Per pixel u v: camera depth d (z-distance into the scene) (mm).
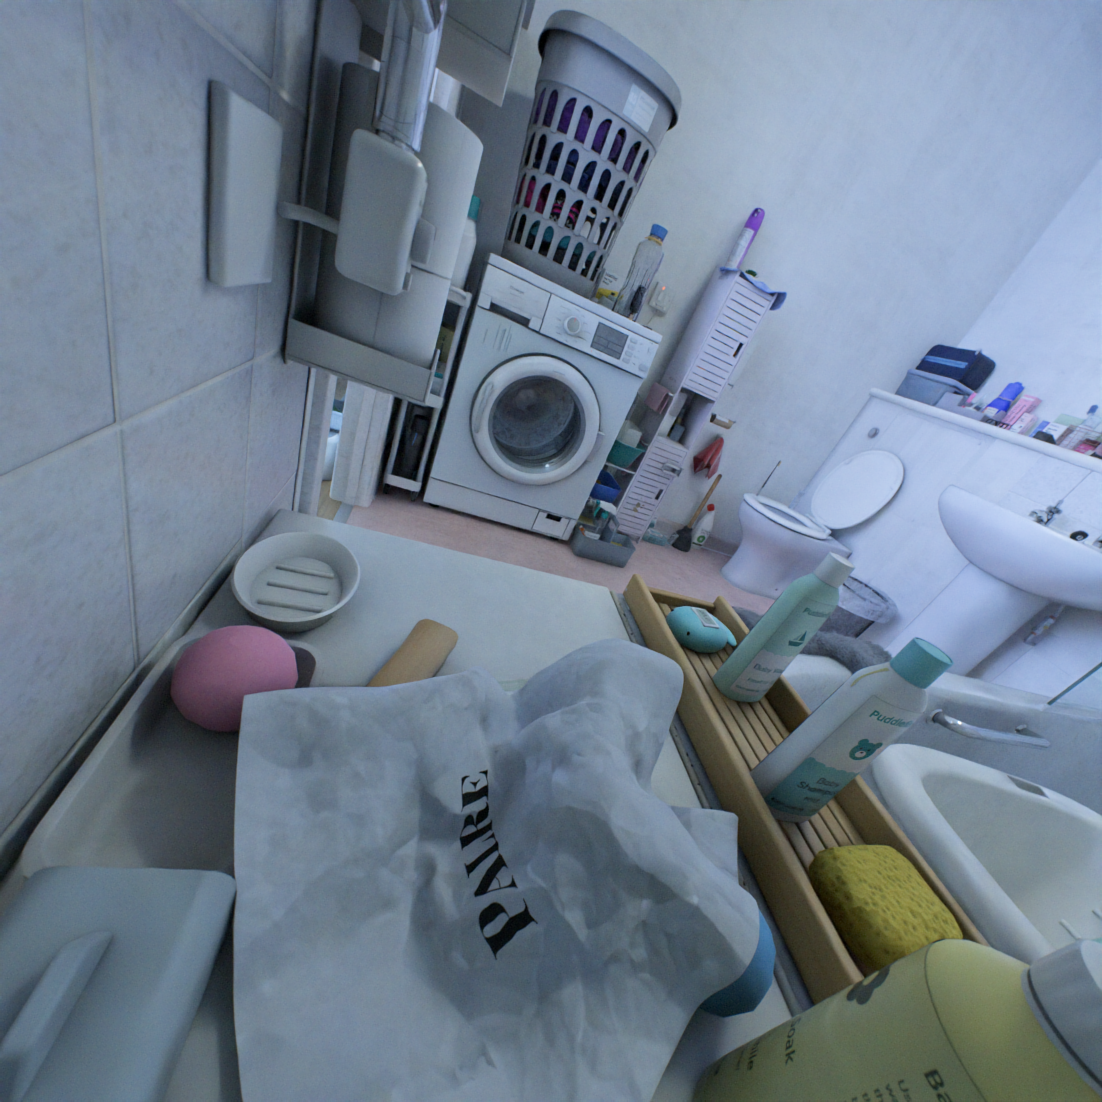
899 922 287
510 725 325
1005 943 414
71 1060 137
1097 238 1790
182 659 249
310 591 384
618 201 1330
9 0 116
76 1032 141
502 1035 200
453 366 1854
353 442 1416
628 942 220
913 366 2204
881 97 1611
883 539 2025
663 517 2440
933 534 1840
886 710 311
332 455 1562
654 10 1398
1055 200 1898
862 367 2162
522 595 516
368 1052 183
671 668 354
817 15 1467
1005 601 1381
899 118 1653
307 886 210
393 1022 194
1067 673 1400
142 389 208
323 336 368
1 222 128
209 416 279
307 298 391
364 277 309
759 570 2223
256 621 338
